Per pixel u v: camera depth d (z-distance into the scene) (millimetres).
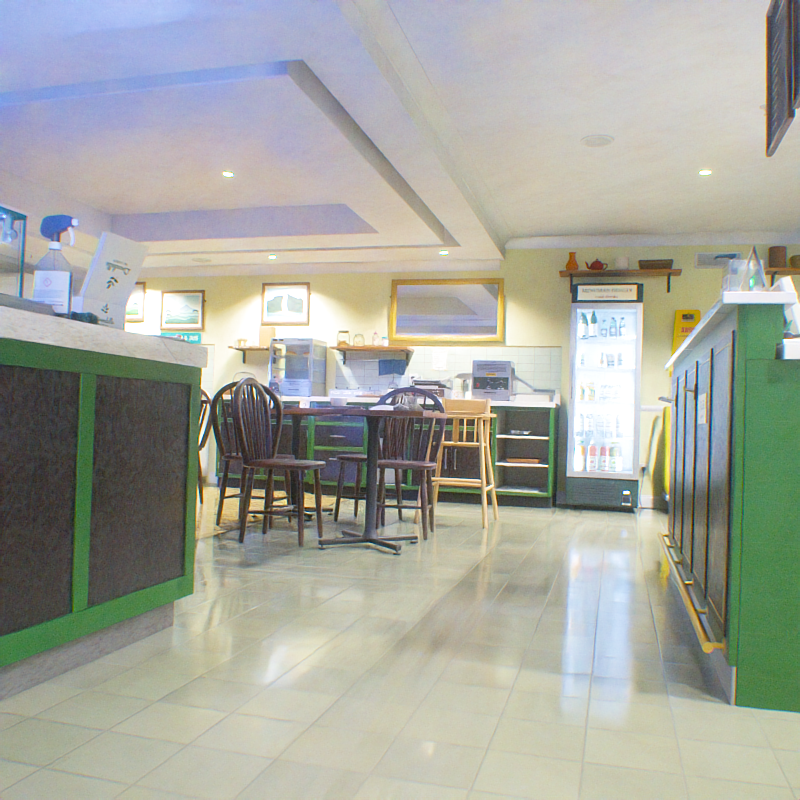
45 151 5468
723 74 3809
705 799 1452
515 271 7399
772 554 1951
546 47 3618
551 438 6650
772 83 3032
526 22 3396
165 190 6370
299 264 7901
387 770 1546
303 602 2962
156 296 8407
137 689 1949
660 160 5088
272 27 3115
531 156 5115
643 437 7044
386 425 5083
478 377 6932
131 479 2256
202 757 1572
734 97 4068
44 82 3687
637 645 2507
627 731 1782
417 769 1555
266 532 4674
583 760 1618
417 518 5397
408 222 6133
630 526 5618
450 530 5117
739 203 5967
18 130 4329
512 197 6058
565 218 6611
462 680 2115
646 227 6800
